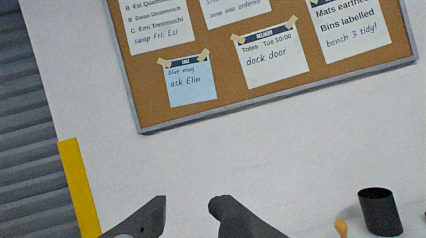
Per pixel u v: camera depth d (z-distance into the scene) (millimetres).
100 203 741
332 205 725
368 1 707
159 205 189
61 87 743
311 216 727
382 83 721
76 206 739
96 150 741
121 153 740
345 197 724
